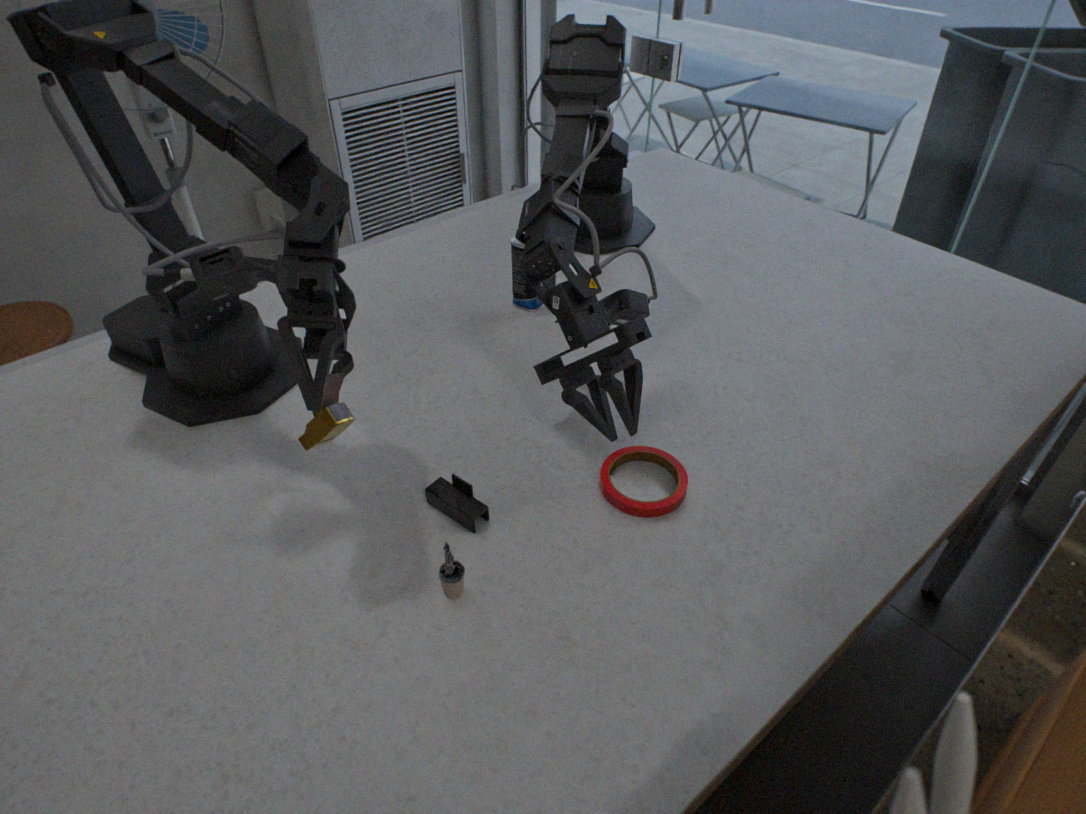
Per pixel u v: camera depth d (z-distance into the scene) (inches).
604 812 19.66
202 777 20.43
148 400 33.84
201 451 31.51
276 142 23.82
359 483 29.89
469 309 40.77
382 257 45.92
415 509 28.71
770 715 21.81
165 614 24.83
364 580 25.98
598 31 33.47
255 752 21.02
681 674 22.95
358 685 22.73
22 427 32.89
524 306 40.45
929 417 32.94
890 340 38.00
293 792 20.11
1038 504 60.76
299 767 20.67
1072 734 10.86
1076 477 57.21
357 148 74.71
